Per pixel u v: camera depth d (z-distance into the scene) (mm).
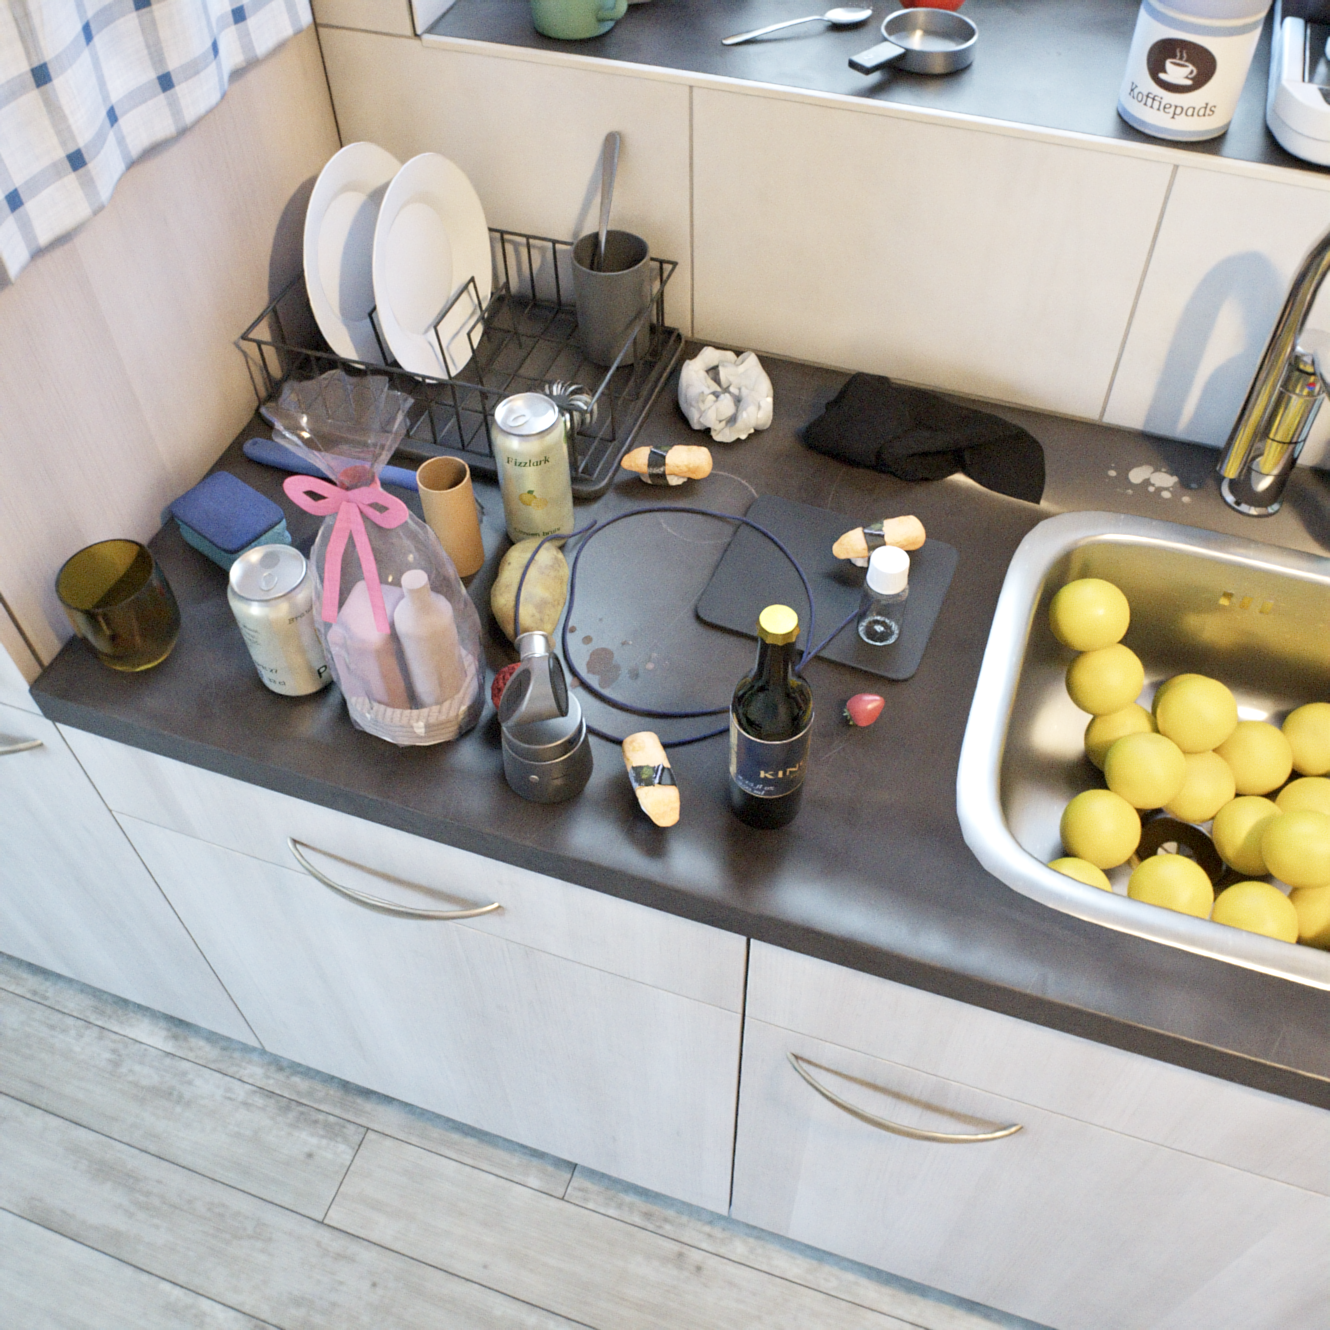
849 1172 1214
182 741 985
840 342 1227
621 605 1061
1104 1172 1023
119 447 1054
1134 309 1099
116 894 1332
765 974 959
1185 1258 1103
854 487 1145
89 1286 1587
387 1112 1725
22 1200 1655
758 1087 1130
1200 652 1168
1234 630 1136
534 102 1143
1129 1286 1199
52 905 1440
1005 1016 884
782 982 959
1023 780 1144
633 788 947
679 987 1027
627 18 1145
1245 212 1002
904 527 1061
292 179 1188
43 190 836
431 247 1176
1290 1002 832
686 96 1090
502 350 1245
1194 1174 972
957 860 904
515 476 1027
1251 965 848
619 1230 1625
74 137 840
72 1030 1804
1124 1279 1189
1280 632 1120
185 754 1001
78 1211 1646
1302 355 994
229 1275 1595
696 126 1108
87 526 1041
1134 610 1157
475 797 945
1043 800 1133
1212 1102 878
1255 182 981
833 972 920
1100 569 1128
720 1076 1140
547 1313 1564
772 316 1231
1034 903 882
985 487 1140
